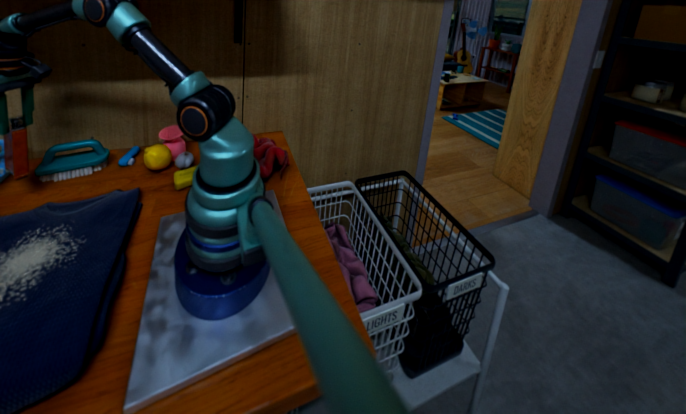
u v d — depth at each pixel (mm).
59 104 686
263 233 227
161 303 377
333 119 975
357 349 103
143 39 402
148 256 455
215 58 792
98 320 336
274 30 834
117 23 394
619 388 907
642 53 1619
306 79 905
